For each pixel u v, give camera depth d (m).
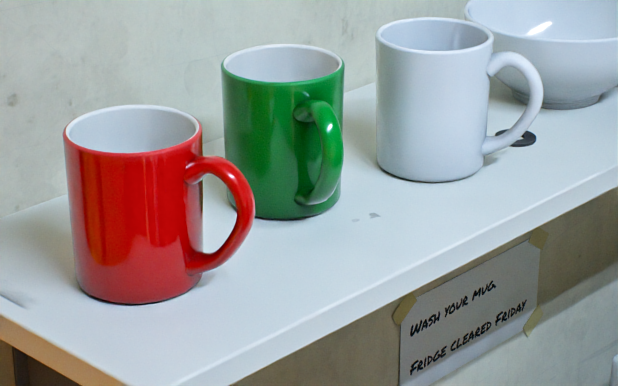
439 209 0.998
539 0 1.242
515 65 1.019
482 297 1.437
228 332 0.844
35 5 0.960
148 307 0.871
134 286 0.865
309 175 0.969
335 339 1.288
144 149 0.911
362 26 1.200
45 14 0.968
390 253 0.937
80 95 1.008
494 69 1.021
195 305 0.874
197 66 1.080
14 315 0.862
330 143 0.924
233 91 0.956
